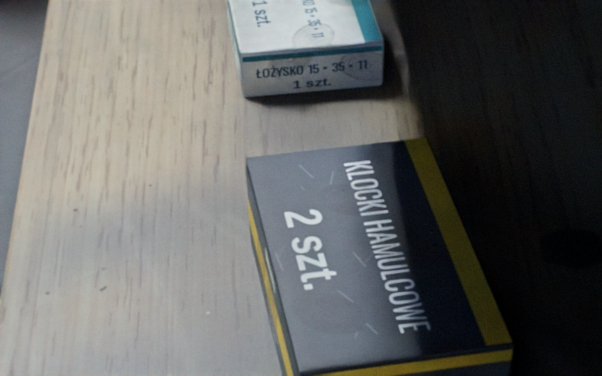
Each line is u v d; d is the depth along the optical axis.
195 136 0.443
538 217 0.410
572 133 0.441
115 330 0.376
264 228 0.356
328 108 0.454
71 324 0.378
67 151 0.438
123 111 0.454
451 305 0.332
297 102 0.457
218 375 0.363
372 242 0.350
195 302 0.384
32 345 0.372
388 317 0.329
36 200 0.420
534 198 0.416
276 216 0.359
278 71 0.453
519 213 0.411
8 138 1.229
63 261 0.398
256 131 0.445
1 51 1.337
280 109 0.454
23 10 1.394
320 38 0.451
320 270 0.343
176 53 0.480
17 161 1.203
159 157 0.435
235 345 0.371
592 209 0.412
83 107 0.456
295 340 0.324
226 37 0.487
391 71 0.469
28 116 1.254
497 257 0.396
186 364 0.366
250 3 0.468
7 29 1.367
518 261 0.395
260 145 0.439
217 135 0.443
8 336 0.375
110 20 0.497
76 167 0.432
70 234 0.407
